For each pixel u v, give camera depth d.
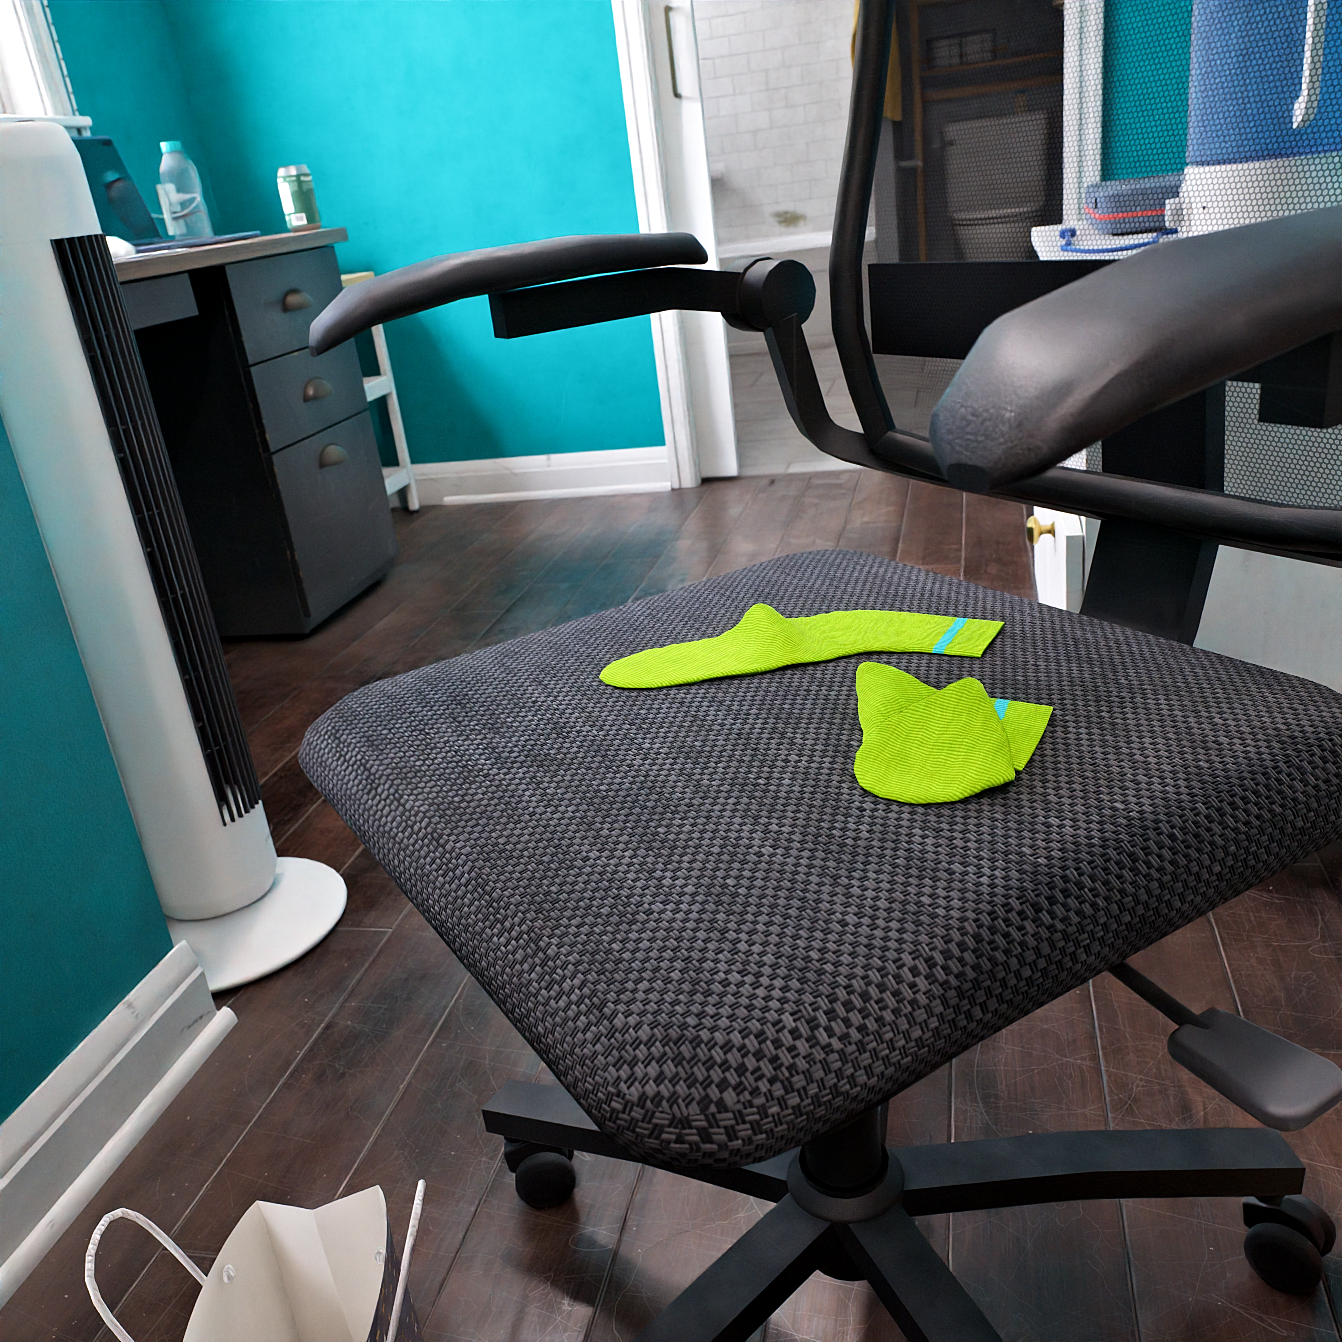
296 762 1.911
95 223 1.193
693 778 0.597
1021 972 0.480
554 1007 0.482
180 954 1.255
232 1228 1.044
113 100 2.852
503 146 3.000
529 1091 1.001
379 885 1.535
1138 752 0.580
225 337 2.217
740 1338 0.760
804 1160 0.856
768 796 0.571
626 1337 0.900
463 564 2.817
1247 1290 0.875
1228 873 0.532
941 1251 0.935
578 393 3.201
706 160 2.954
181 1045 1.240
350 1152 1.109
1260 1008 1.139
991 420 0.313
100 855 1.155
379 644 2.376
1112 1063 1.096
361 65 2.999
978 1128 1.044
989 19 0.784
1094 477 0.795
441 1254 0.990
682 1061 0.437
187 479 2.350
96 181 2.386
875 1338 0.875
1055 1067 1.100
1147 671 0.658
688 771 0.604
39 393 1.183
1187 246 0.349
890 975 0.464
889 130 0.866
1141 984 0.578
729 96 5.599
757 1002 0.452
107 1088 1.137
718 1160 0.431
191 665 1.425
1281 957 1.201
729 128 5.651
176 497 1.296
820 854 0.526
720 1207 0.999
